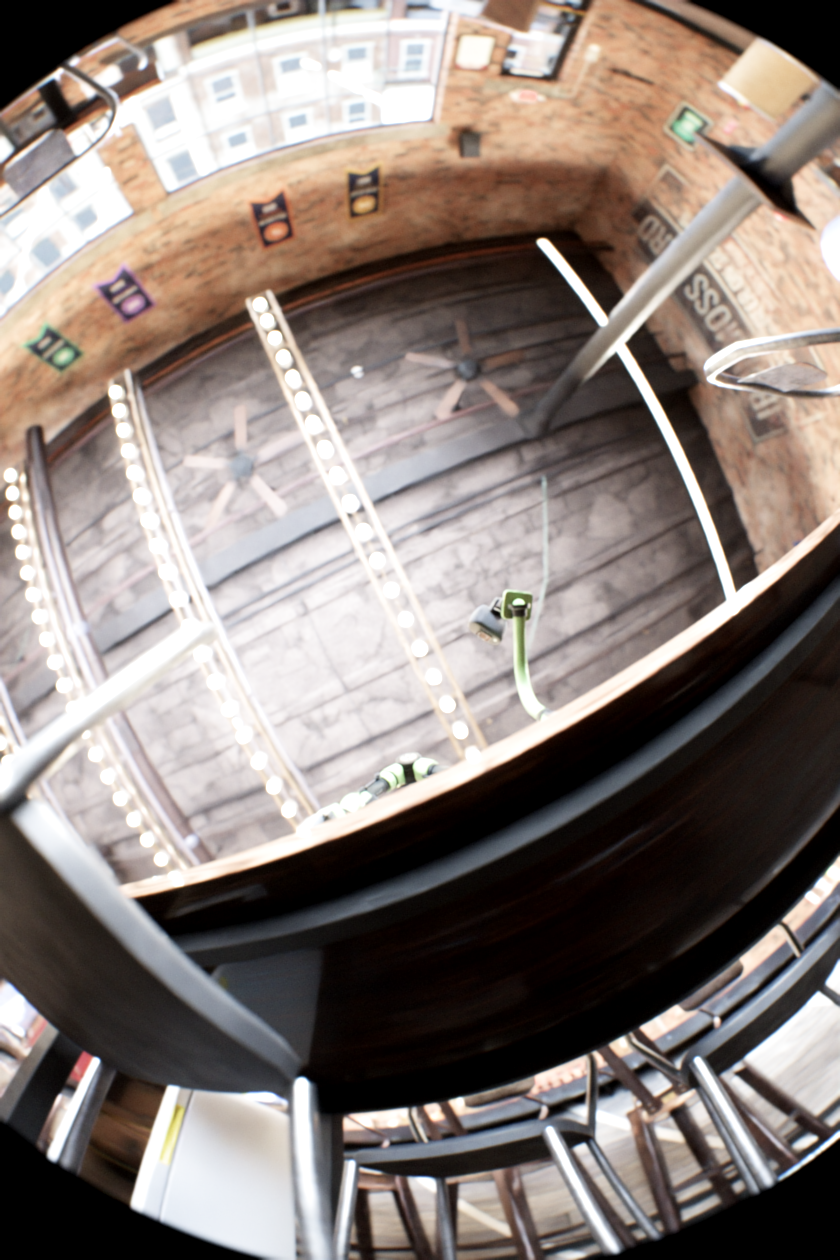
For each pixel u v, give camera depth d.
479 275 5.012
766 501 4.979
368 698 5.142
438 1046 0.446
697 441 5.529
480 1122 0.661
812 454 3.695
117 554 4.392
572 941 0.454
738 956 0.459
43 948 0.129
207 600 3.476
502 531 5.229
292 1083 0.156
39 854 0.131
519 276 5.079
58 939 0.132
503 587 5.264
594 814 0.387
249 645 4.945
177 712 4.862
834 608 0.426
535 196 4.046
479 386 5.105
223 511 4.823
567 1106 0.705
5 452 3.685
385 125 2.229
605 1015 0.482
